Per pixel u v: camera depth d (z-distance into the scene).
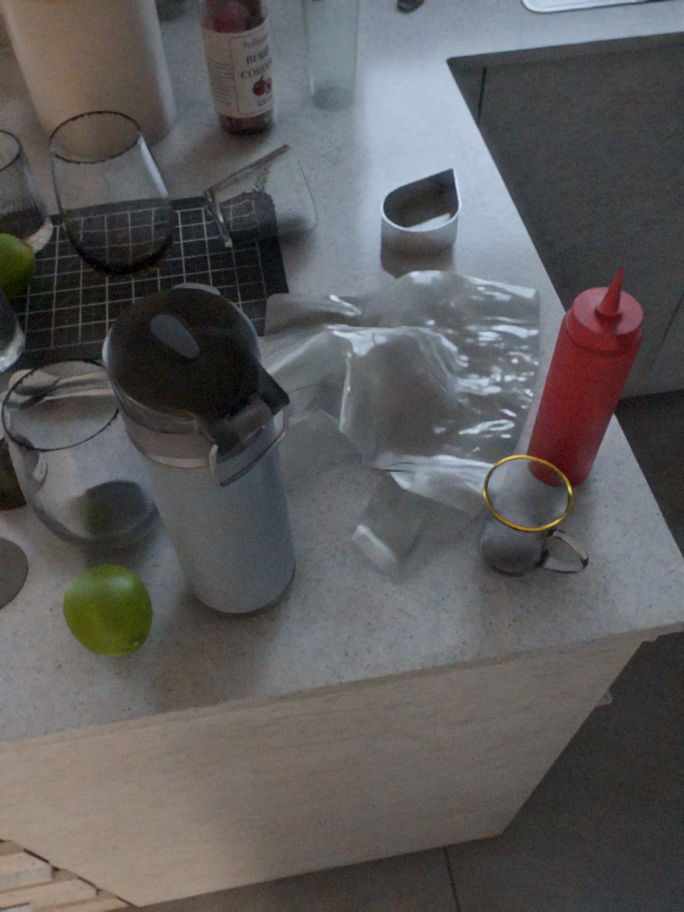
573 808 1.322
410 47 1.038
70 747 0.607
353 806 0.941
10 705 0.543
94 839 0.852
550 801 1.329
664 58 1.099
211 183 0.878
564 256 1.368
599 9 1.087
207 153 0.910
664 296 1.495
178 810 0.815
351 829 1.050
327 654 0.560
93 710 0.540
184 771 0.708
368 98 0.970
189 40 1.060
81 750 0.616
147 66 0.855
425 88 0.980
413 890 1.256
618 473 0.644
